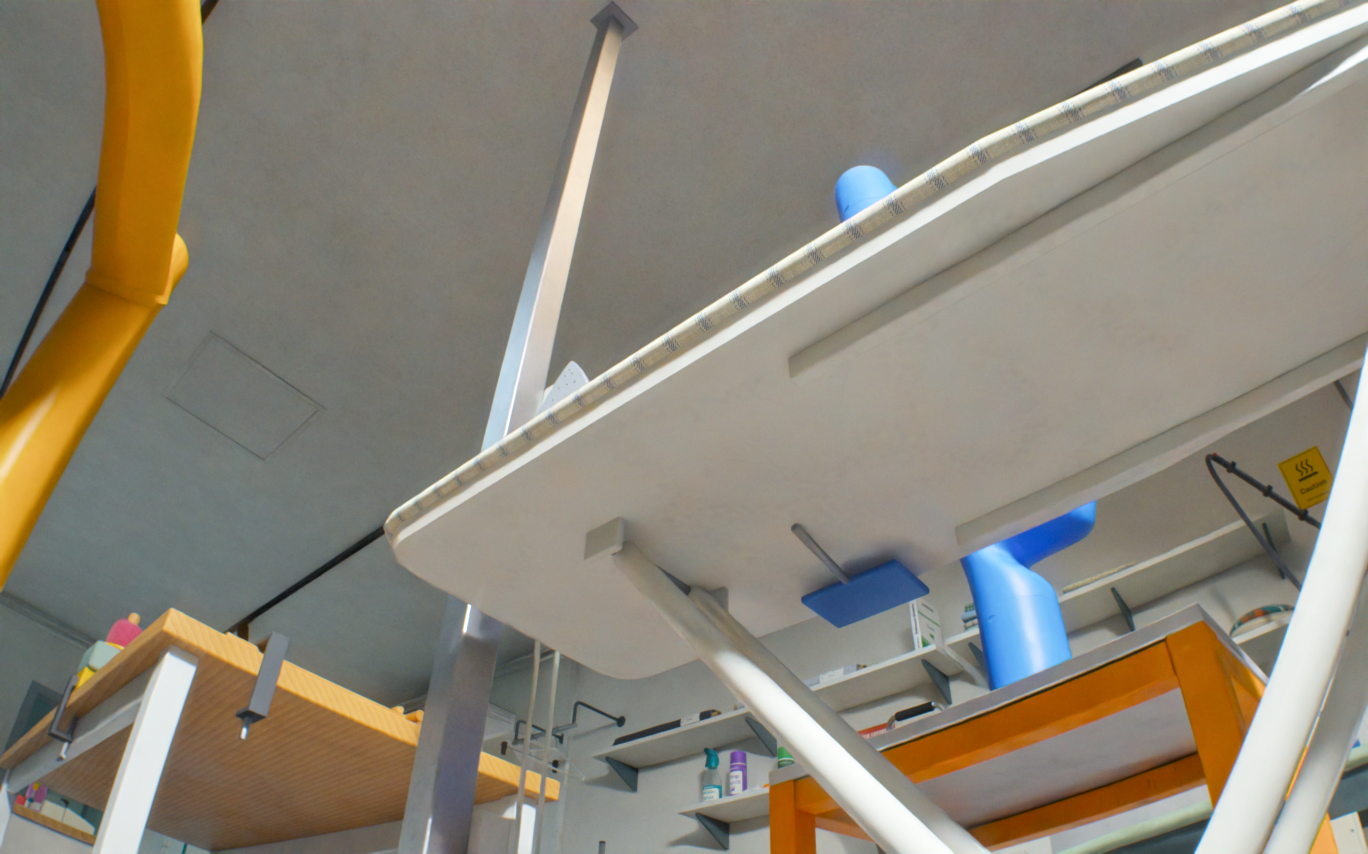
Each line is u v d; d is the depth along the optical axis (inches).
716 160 92.66
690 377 22.62
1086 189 17.73
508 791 50.15
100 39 78.88
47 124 86.43
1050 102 84.74
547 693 170.78
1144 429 23.63
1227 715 20.11
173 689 36.27
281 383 120.59
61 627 189.25
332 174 94.07
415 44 82.15
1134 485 108.05
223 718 44.52
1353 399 90.27
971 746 26.28
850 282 20.08
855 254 19.79
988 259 18.79
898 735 28.73
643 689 152.57
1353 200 17.12
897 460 24.95
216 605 175.49
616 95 86.88
